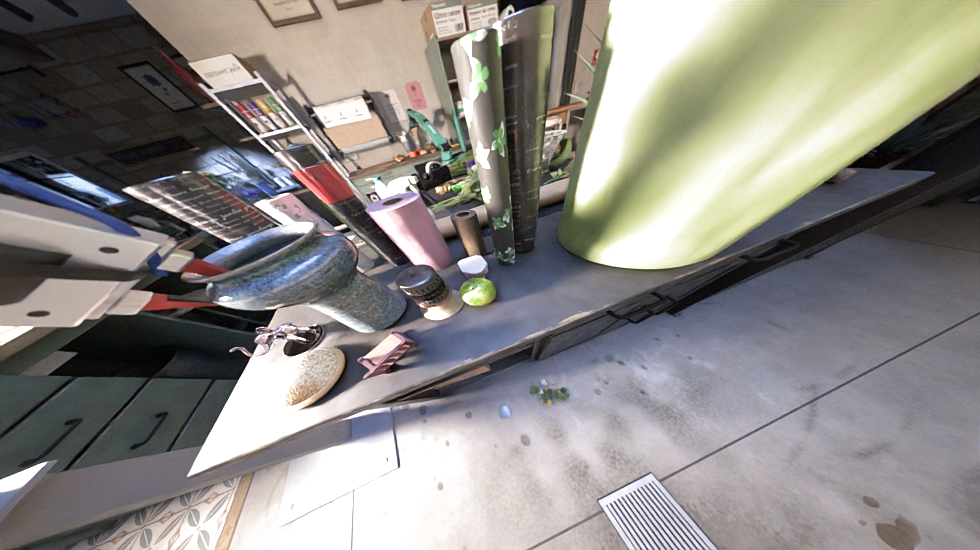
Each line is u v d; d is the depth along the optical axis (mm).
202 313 1433
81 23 2007
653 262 281
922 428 577
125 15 2049
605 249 295
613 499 595
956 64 107
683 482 593
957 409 590
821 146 145
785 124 135
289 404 236
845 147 145
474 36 131
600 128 201
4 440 513
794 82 120
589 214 275
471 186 663
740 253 292
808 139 142
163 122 2656
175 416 773
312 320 379
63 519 325
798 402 669
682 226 220
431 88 2062
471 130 185
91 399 645
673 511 558
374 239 383
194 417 814
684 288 592
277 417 246
